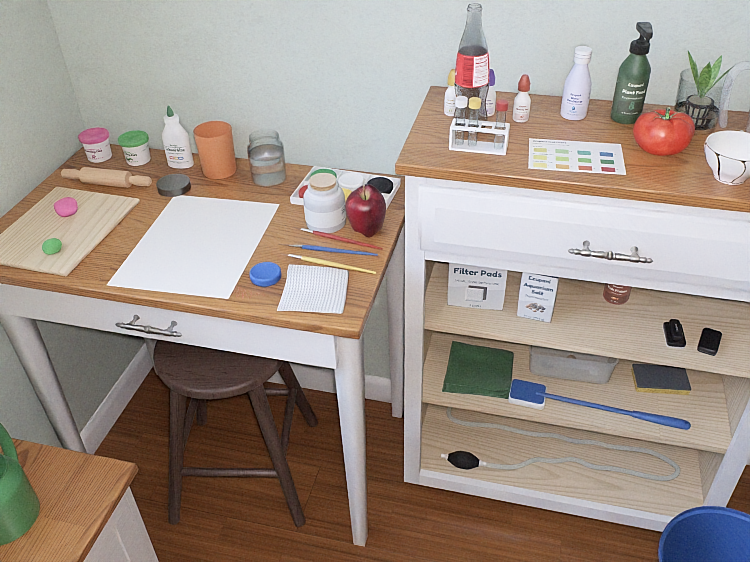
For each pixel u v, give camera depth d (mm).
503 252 1264
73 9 1541
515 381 1631
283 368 1776
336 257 1352
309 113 1558
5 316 1479
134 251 1380
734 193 1106
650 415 1552
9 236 1413
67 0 1531
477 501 1797
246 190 1542
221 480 1861
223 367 1547
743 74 1295
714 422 1555
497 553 1687
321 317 1223
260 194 1529
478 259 1308
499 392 1616
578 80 1259
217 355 1577
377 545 1710
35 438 1708
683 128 1155
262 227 1433
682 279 1213
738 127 1270
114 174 1543
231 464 1899
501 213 1215
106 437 1978
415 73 1444
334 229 1409
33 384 1613
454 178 1188
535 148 1226
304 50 1471
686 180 1138
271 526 1755
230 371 1537
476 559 1677
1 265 1355
